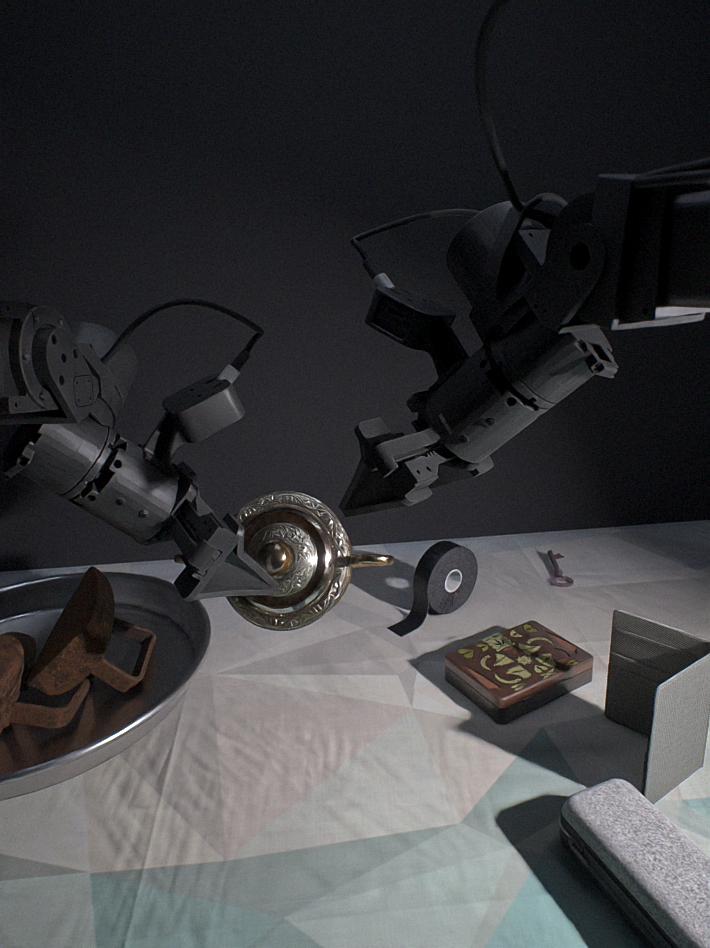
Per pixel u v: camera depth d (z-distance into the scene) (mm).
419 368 949
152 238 871
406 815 544
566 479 1018
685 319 354
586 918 457
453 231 897
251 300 904
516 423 423
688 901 418
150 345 911
